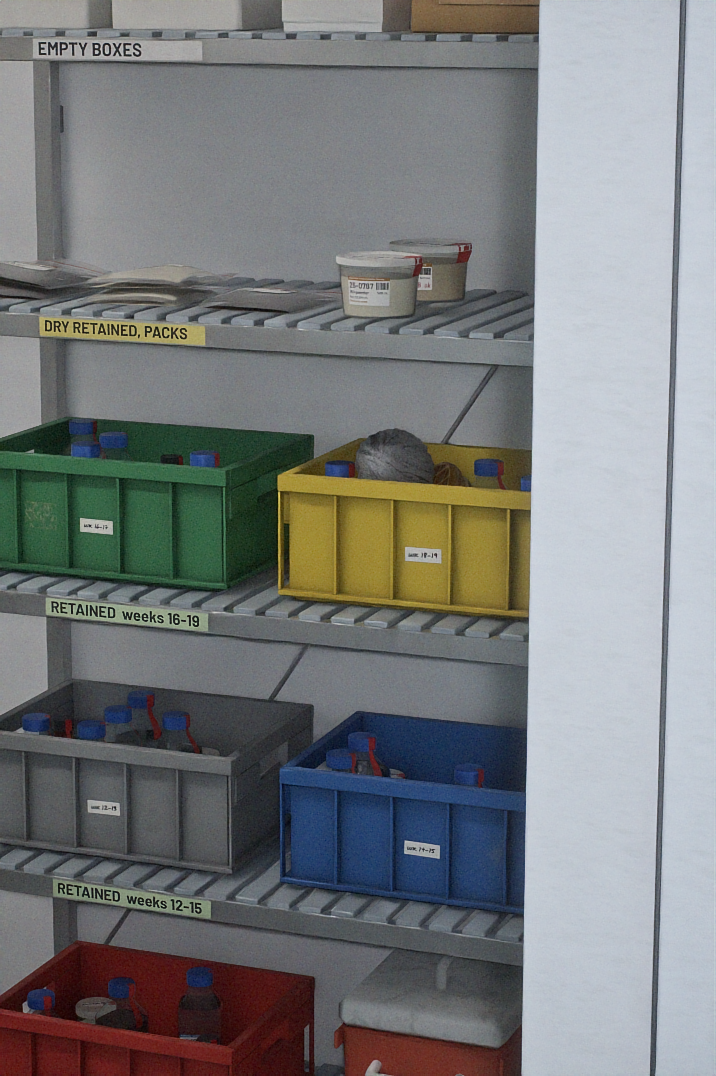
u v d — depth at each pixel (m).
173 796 3.573
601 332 0.977
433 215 3.661
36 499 3.560
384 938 3.419
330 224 3.721
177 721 3.687
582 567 0.999
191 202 3.795
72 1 3.400
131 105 3.799
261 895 3.497
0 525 3.590
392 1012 3.513
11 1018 3.730
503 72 3.582
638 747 1.005
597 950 1.028
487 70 3.590
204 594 3.474
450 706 3.801
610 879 1.020
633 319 0.972
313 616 3.367
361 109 3.669
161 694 3.859
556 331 0.984
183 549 3.489
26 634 4.044
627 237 0.966
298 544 3.424
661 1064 1.013
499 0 3.161
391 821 3.442
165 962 3.950
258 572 3.555
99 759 3.590
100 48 3.316
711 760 0.981
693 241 0.944
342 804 3.475
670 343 0.968
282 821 3.499
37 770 3.644
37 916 4.140
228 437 3.734
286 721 3.702
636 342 0.973
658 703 0.998
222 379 3.833
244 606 3.409
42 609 3.512
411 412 3.732
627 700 1.003
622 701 1.003
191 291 3.502
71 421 3.752
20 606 3.524
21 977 4.174
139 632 3.969
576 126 0.965
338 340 3.275
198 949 4.042
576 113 0.964
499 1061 3.478
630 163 0.960
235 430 3.730
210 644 3.928
